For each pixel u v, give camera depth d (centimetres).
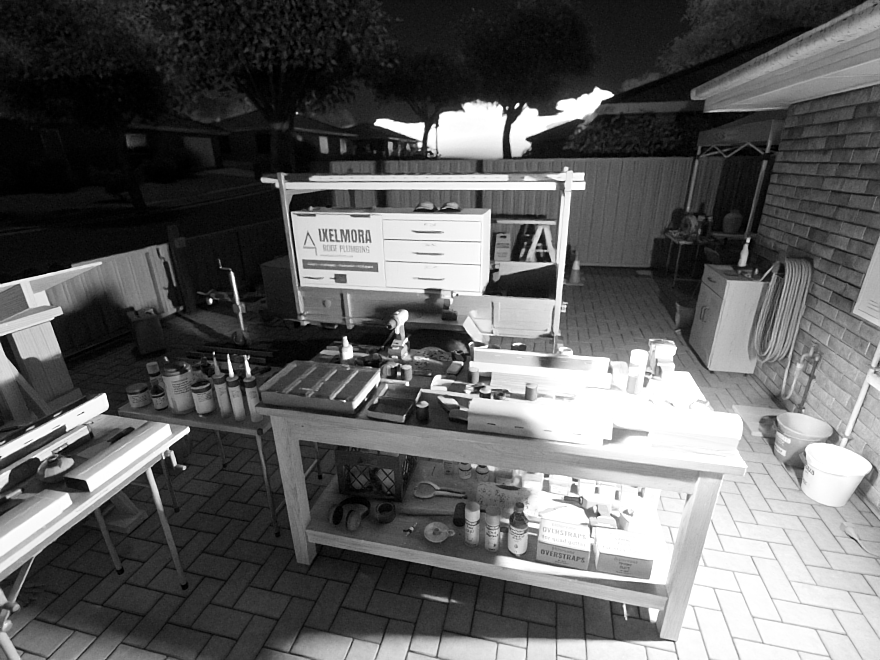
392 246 338.5
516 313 338.1
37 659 174.7
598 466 159.4
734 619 186.4
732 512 242.3
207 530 234.9
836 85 279.1
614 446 153.3
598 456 153.4
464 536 201.4
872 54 195.0
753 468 276.4
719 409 341.0
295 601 196.5
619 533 188.0
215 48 979.8
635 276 723.1
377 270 348.6
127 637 182.4
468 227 319.9
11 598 128.4
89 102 1563.9
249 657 174.5
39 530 131.7
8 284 184.6
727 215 681.4
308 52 1003.7
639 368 180.5
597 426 153.1
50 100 1474.2
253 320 544.9
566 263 795.6
